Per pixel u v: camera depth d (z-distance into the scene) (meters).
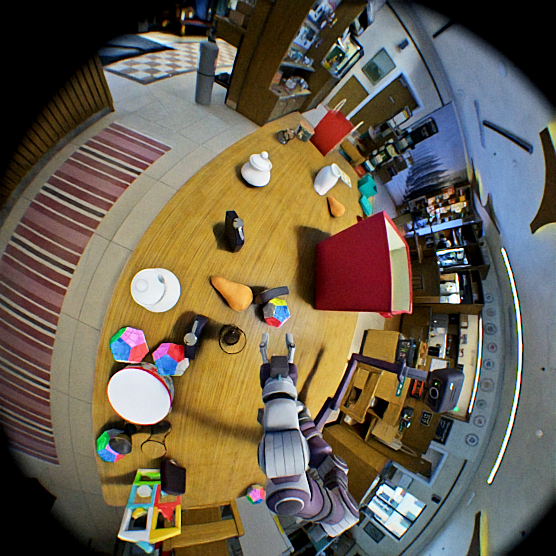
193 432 0.253
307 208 0.483
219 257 0.315
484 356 1.699
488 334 1.749
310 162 0.496
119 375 0.146
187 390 0.262
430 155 1.923
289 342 0.249
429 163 2.136
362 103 1.472
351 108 1.677
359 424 1.751
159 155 0.518
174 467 0.181
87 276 0.369
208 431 0.278
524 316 0.820
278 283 0.417
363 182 0.710
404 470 1.869
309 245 0.488
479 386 1.570
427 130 0.577
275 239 0.407
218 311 0.318
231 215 0.251
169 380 0.228
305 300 0.479
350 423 1.641
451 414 1.768
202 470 0.241
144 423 0.160
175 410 0.236
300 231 0.464
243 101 0.675
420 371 0.258
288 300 0.439
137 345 0.170
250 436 0.351
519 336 0.896
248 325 0.365
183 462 0.215
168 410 0.200
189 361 0.272
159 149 0.500
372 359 0.382
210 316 0.306
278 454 0.079
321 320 0.525
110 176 0.334
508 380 0.991
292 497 0.061
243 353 0.355
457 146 1.280
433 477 1.295
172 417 0.228
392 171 2.758
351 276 0.365
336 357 0.586
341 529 0.060
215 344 0.312
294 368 0.179
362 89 1.148
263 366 0.175
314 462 0.245
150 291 0.167
